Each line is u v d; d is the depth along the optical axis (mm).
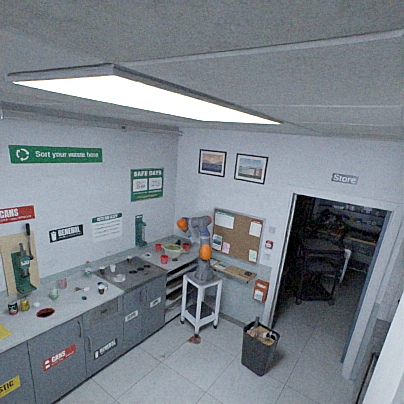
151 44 477
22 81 925
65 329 2475
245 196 3517
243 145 3375
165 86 800
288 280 5162
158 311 3582
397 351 1028
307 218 6423
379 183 2648
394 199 2608
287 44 434
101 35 459
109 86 840
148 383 2965
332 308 4722
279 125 1938
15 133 2283
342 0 290
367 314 2968
